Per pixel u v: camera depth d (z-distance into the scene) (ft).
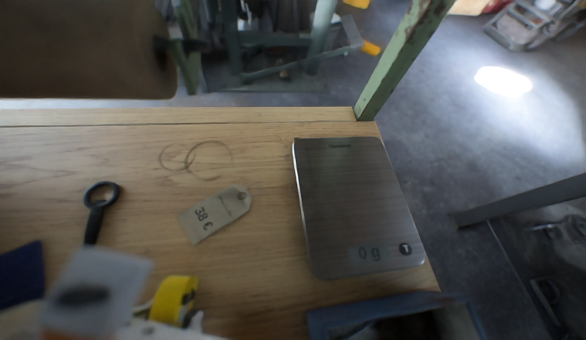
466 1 8.582
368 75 6.291
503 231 3.662
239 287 0.840
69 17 0.505
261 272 0.874
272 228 0.963
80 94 0.619
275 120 1.261
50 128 1.054
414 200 4.496
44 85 0.571
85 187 0.943
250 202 0.998
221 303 0.808
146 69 0.577
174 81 0.778
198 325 0.656
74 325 0.319
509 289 3.876
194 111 1.216
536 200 3.051
